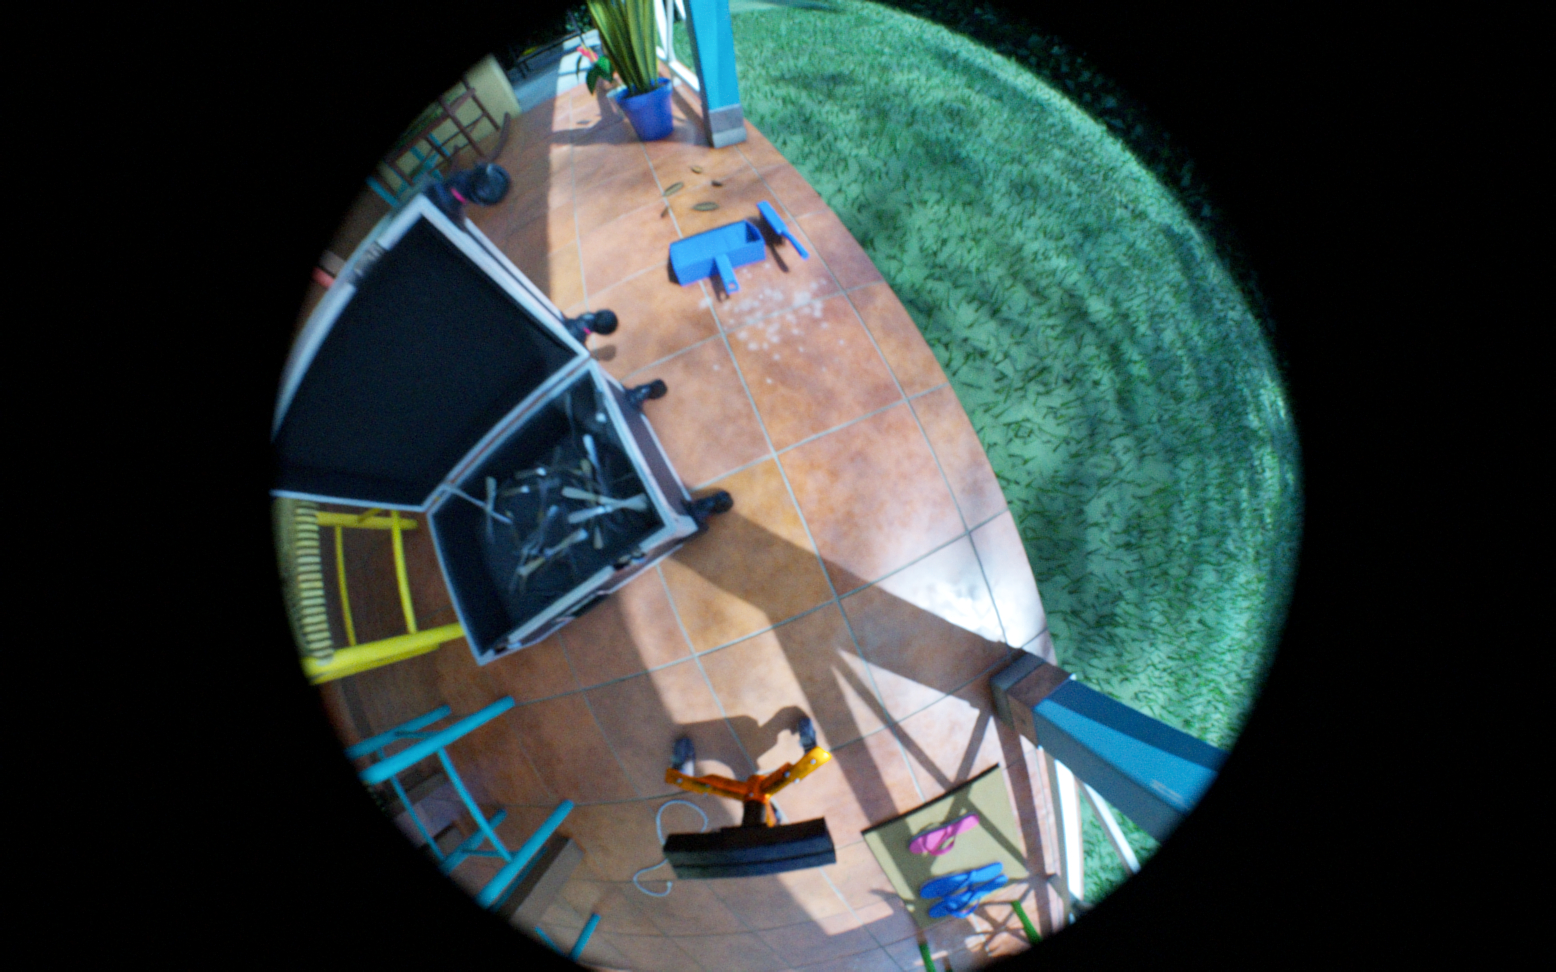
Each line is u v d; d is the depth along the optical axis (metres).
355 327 0.173
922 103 0.924
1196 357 0.686
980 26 1.281
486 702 0.560
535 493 0.563
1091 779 0.267
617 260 0.740
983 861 0.468
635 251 0.744
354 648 0.229
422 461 0.410
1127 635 0.590
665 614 0.605
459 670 0.571
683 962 0.401
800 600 0.609
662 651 0.593
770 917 0.462
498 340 0.370
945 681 0.578
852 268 0.723
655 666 0.588
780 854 0.315
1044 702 0.423
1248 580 0.582
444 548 0.450
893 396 0.669
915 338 0.691
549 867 0.380
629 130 0.880
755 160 0.806
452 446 0.442
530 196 0.828
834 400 0.668
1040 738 0.408
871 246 0.760
